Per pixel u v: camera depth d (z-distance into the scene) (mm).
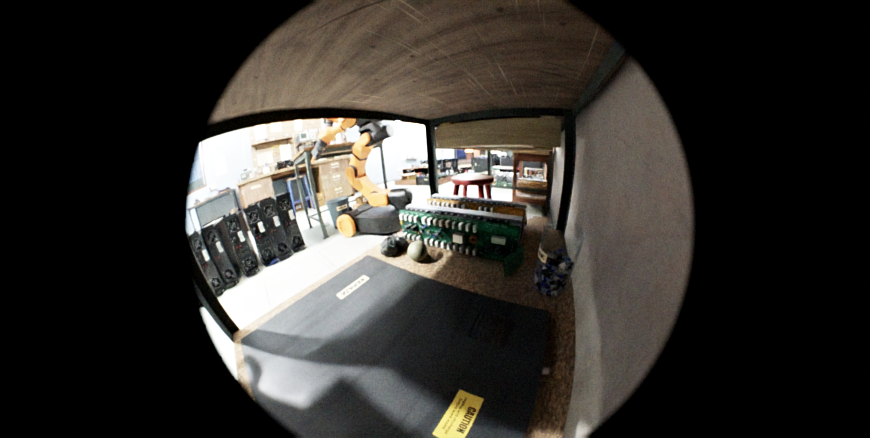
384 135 1165
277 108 227
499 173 3034
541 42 139
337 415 112
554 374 163
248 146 1603
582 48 115
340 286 376
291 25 55
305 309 291
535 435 88
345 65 188
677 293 50
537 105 462
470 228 480
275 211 962
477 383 172
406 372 193
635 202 163
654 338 61
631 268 155
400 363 207
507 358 201
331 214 1498
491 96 429
